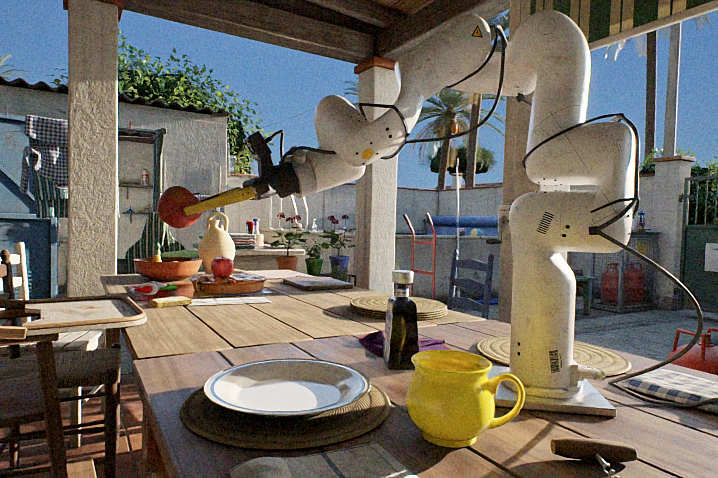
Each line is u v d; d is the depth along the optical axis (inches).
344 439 22.56
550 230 28.07
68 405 100.29
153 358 35.35
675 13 69.87
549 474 20.19
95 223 106.59
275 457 20.02
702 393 30.49
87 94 104.75
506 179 98.77
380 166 145.22
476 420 21.62
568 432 24.41
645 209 254.34
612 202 26.15
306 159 31.38
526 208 28.98
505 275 98.91
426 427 22.13
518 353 29.38
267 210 321.43
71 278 104.67
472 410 21.56
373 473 19.52
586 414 26.74
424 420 22.06
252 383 29.00
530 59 30.32
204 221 223.41
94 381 66.14
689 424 25.93
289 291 71.33
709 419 26.73
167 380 30.61
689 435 24.53
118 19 115.15
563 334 28.43
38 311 50.00
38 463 76.68
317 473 19.39
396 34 134.46
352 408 26.14
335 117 29.97
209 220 87.03
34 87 187.03
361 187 148.82
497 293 259.87
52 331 41.60
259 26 124.77
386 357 34.48
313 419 24.54
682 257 238.37
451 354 25.24
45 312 48.45
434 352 25.25
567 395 27.95
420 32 125.10
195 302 59.20
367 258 145.43
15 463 74.55
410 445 22.45
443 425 21.59
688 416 27.06
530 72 31.52
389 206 147.60
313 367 30.90
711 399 27.69
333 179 32.25
